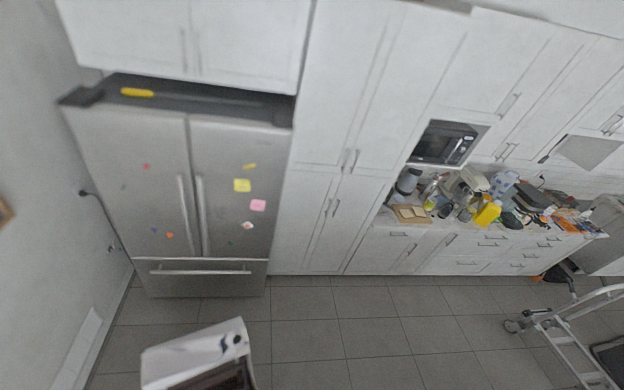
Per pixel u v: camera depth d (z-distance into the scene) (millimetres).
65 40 1291
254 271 1854
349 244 2147
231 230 1515
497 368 2165
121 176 1178
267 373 1861
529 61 1358
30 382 1223
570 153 2336
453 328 2366
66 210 1384
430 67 1202
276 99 1361
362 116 1334
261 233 1560
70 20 951
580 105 1740
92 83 1527
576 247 2544
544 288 2916
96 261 1699
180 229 1466
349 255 2248
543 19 1364
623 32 1449
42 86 1172
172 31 1011
